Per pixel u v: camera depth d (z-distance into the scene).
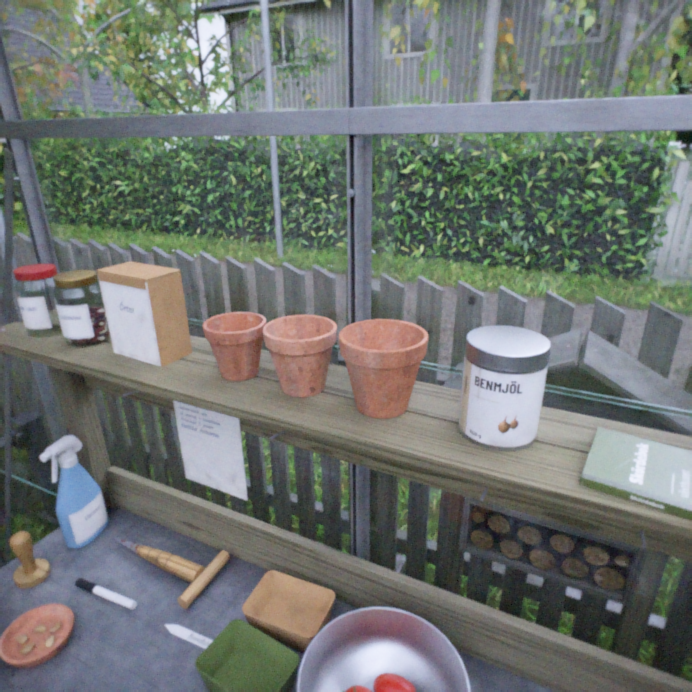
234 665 0.797
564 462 0.519
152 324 0.719
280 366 0.633
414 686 0.756
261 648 0.798
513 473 0.503
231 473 0.912
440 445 0.550
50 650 0.802
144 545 1.001
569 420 0.593
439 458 0.528
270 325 0.659
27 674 0.789
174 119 0.734
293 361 0.619
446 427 0.583
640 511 0.451
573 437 0.561
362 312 0.735
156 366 0.747
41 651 0.819
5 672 0.793
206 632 0.852
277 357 0.627
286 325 0.680
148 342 0.739
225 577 0.958
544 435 0.565
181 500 1.018
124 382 0.721
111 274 0.728
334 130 0.631
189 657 0.812
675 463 0.500
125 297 0.730
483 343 0.522
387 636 0.794
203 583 0.918
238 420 0.853
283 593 0.905
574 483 0.488
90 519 1.034
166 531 1.071
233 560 0.996
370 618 0.790
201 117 0.712
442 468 0.526
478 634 0.784
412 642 0.781
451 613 0.793
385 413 0.597
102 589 0.919
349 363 0.582
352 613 0.782
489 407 0.523
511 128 0.542
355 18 0.579
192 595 0.895
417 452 0.538
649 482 0.473
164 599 0.914
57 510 0.998
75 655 0.817
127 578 0.958
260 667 0.793
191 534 1.047
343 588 0.890
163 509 1.060
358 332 0.630
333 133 0.633
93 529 1.045
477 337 0.538
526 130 0.536
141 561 0.996
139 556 1.008
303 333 0.688
